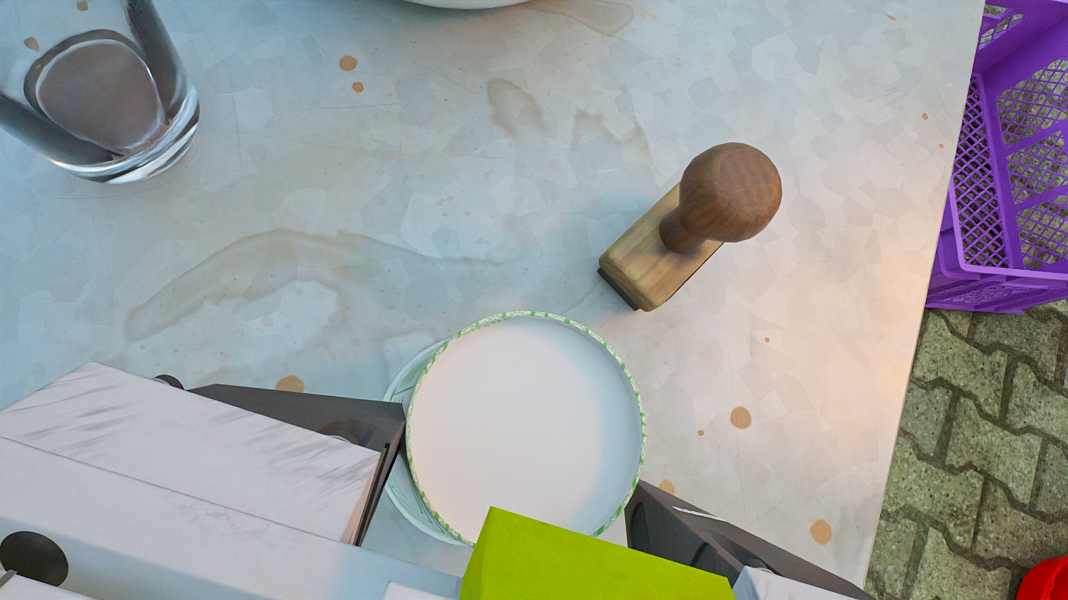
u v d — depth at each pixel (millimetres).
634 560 67
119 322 226
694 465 252
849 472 264
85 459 68
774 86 303
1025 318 1343
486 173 265
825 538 255
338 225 249
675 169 282
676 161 283
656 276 238
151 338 227
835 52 314
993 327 1322
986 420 1272
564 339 146
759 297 275
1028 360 1323
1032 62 1338
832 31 317
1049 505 1249
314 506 74
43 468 64
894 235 295
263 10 264
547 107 278
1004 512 1227
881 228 295
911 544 1176
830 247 287
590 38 290
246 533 65
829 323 278
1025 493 1245
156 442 75
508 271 257
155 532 61
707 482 252
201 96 251
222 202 243
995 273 1044
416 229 254
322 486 78
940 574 1173
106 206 235
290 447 83
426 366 134
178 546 61
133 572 58
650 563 67
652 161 281
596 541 68
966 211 1380
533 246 262
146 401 81
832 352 275
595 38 291
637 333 261
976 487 1228
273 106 255
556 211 267
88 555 58
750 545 118
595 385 145
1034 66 1333
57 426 71
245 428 83
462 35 278
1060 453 1281
